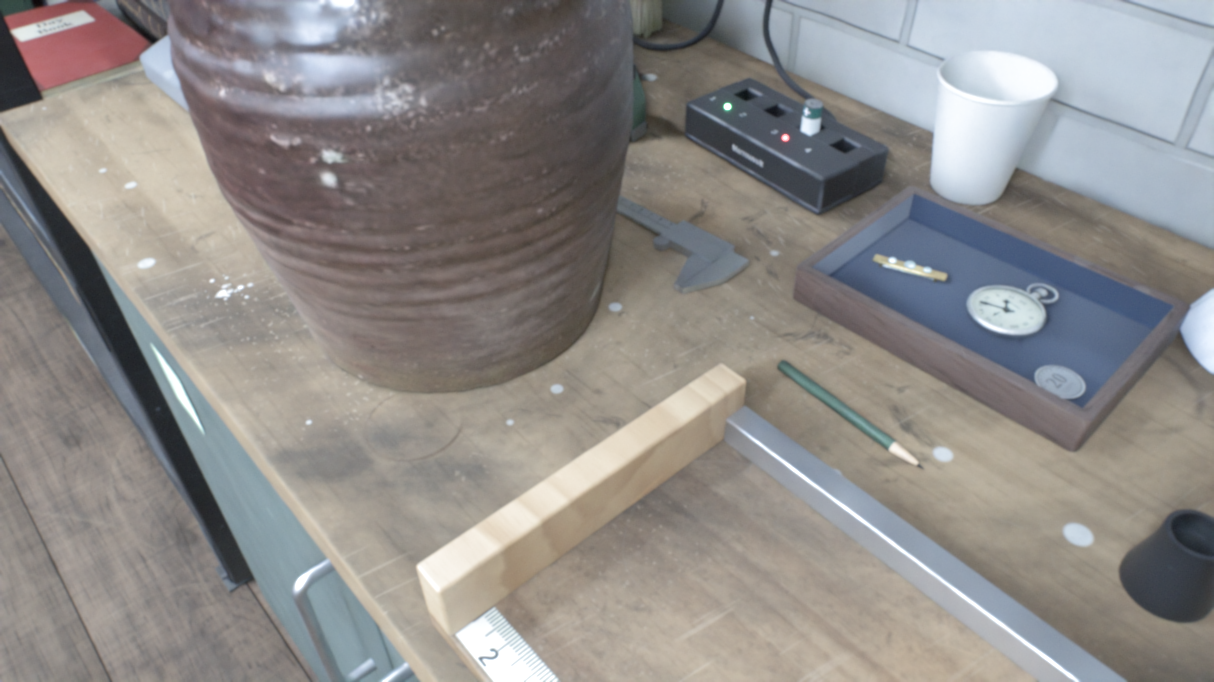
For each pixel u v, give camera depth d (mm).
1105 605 447
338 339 545
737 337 598
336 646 900
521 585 449
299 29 405
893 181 733
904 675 410
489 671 415
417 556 477
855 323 592
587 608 438
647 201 720
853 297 583
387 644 628
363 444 536
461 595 416
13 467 1719
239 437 567
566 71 443
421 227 456
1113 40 674
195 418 920
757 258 661
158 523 1614
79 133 822
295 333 611
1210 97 642
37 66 1471
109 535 1597
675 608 437
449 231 461
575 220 507
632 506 483
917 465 510
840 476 472
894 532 445
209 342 607
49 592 1514
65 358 1942
